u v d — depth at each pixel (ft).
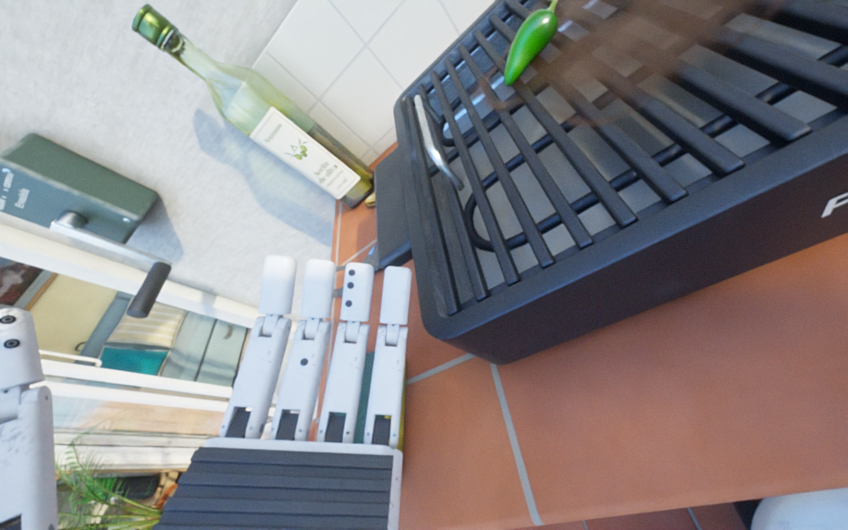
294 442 0.385
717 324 0.504
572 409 0.583
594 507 0.504
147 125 1.432
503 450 0.629
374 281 1.190
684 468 0.458
